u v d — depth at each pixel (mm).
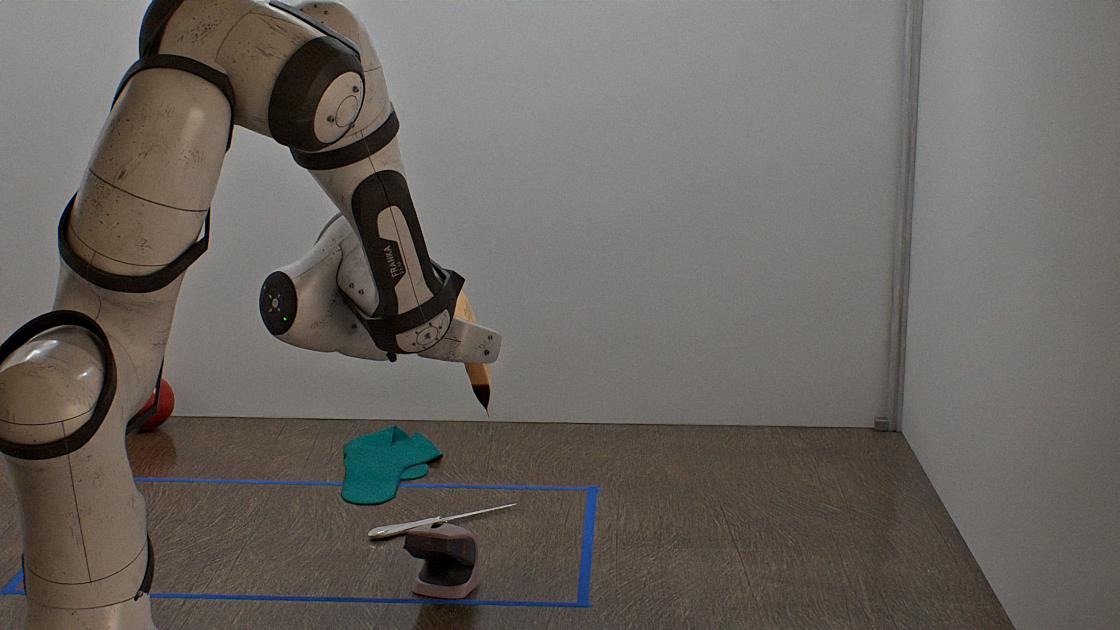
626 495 2426
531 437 2699
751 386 2759
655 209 2706
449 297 1868
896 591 2080
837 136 2674
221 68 1527
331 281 1907
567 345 2754
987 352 2135
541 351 2757
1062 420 1780
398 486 2456
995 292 2096
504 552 2200
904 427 2718
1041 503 1860
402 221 1765
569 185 2702
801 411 2765
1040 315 1877
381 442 2610
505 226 2718
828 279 2720
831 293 2725
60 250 1515
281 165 2708
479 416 2782
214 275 2747
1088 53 1702
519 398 2774
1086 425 1690
